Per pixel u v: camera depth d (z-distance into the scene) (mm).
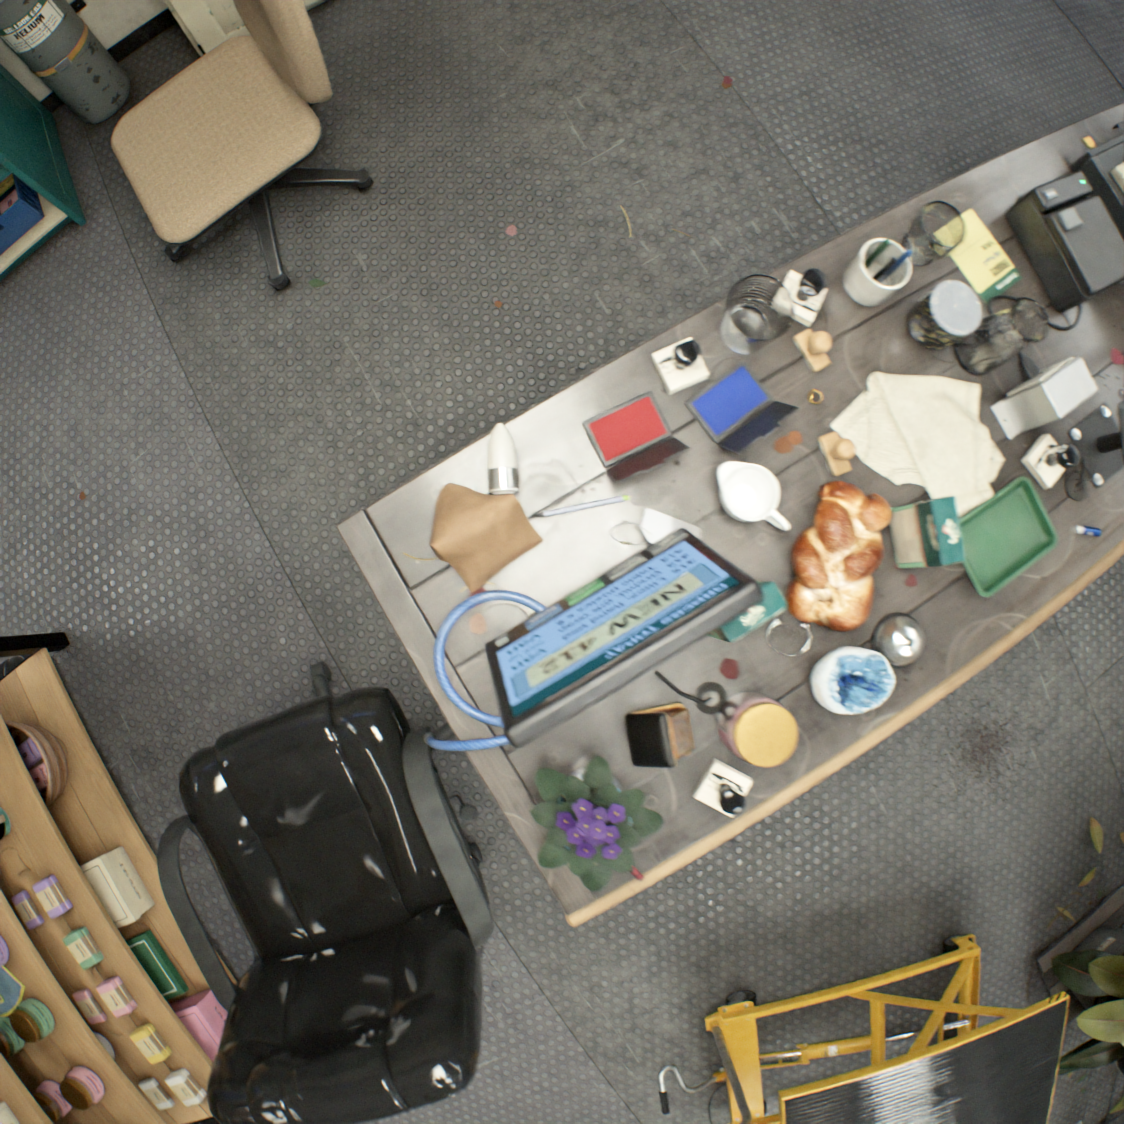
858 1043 2063
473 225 2290
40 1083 1347
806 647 1326
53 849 1707
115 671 2241
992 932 2212
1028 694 2241
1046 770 2232
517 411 2270
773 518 1306
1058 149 1367
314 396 2271
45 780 2037
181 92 1822
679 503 1338
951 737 2236
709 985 2209
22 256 2266
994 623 1331
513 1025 2204
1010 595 1333
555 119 2304
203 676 2241
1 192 2156
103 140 2307
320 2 2317
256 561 2254
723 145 2301
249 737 1705
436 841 1551
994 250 1356
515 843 2225
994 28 2329
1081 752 2233
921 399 1336
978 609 1332
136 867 2061
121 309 2283
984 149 2306
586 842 1181
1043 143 1367
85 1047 1354
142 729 2235
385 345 2277
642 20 2319
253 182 1821
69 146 2307
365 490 2261
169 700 2239
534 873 2222
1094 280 1213
